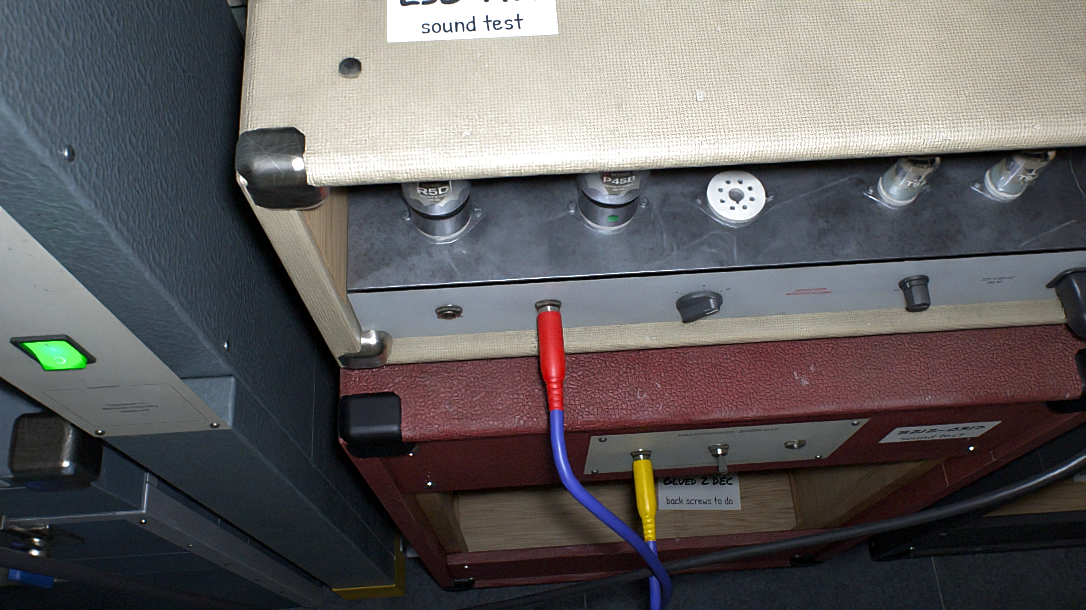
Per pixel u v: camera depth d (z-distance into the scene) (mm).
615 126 375
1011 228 516
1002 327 608
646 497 653
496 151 371
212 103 565
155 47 475
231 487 698
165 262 471
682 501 1282
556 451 493
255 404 620
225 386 576
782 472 1300
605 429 617
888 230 515
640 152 373
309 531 870
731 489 1289
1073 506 1286
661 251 508
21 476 595
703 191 522
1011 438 718
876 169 530
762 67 387
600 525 1269
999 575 1350
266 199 378
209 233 544
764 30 394
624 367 594
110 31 420
